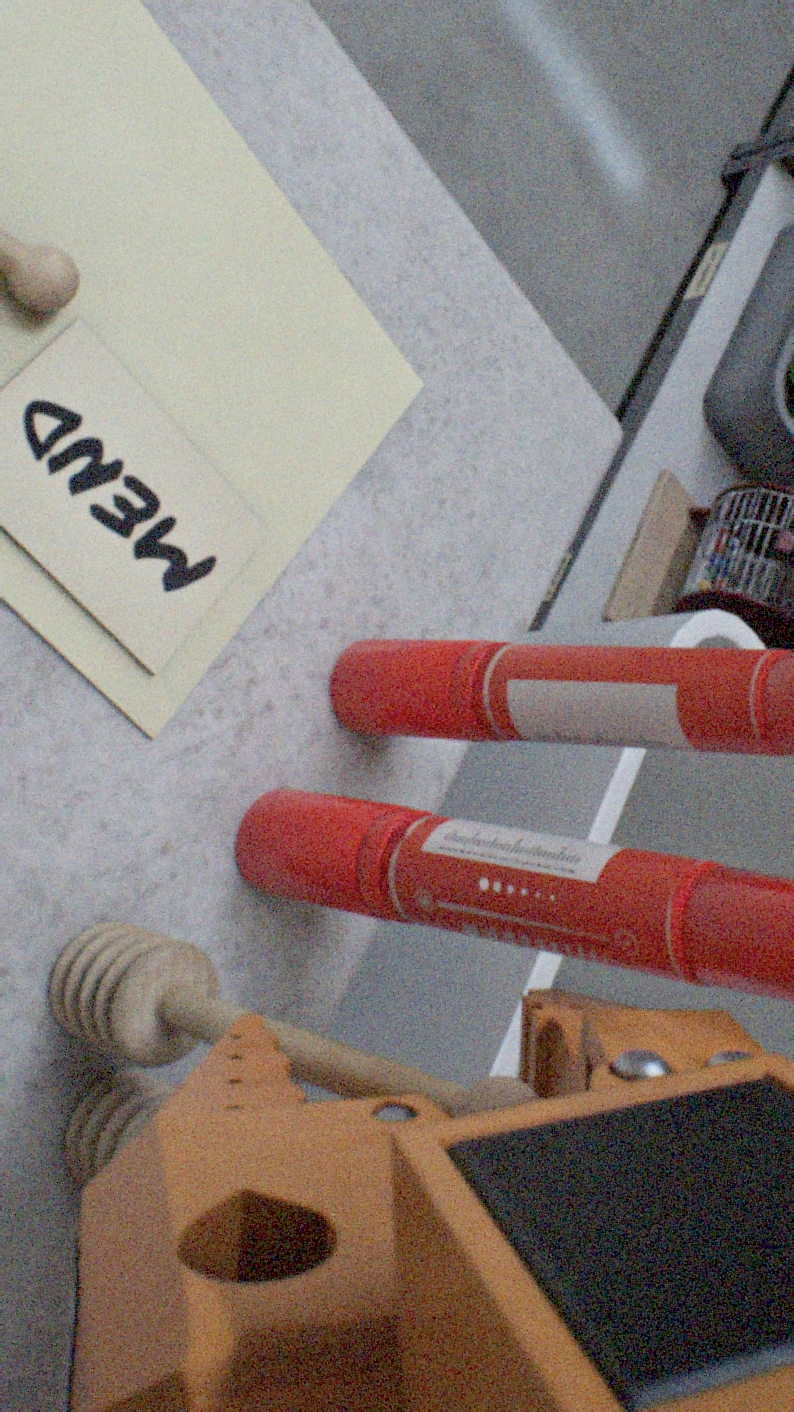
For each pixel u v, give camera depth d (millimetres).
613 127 1821
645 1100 83
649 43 1916
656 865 181
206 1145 105
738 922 166
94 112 238
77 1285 102
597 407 347
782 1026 629
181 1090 137
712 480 1739
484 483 310
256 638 254
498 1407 60
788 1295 59
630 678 212
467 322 311
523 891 192
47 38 232
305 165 277
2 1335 203
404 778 280
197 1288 83
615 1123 79
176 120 251
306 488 266
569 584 1483
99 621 227
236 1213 97
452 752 292
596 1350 56
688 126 1975
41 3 232
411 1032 303
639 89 1882
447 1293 68
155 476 238
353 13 1452
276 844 236
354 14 1453
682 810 478
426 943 322
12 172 224
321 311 275
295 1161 103
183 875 236
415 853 211
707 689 200
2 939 210
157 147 247
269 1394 76
